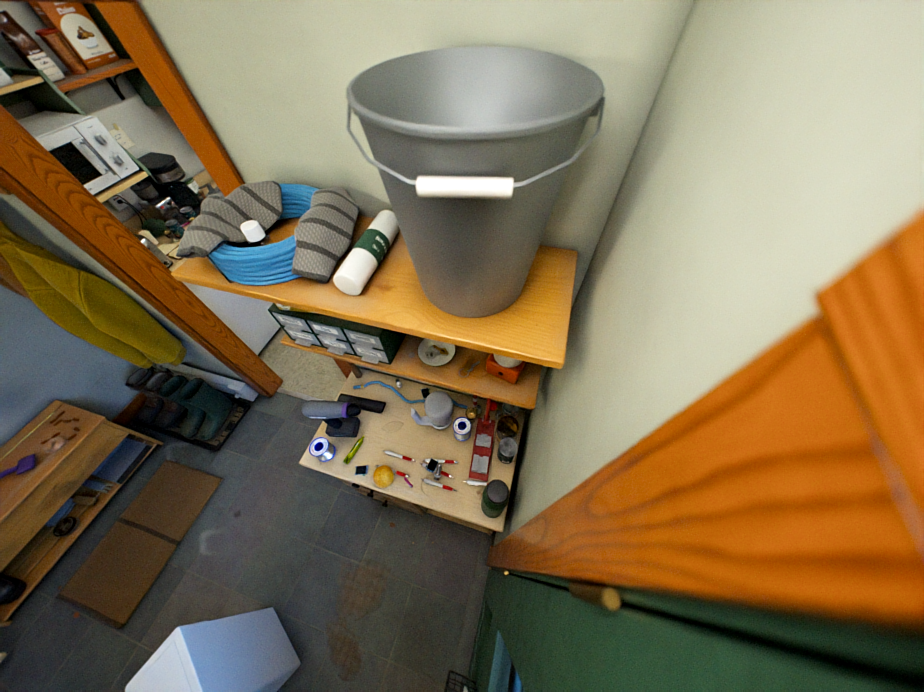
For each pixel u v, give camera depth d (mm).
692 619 153
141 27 517
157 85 592
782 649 138
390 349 851
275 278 580
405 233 428
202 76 570
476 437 1205
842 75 125
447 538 1782
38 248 1273
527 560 483
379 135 306
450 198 327
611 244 479
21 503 1531
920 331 67
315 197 612
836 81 128
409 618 1584
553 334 507
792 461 91
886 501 68
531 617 446
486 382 839
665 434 164
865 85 114
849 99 120
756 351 137
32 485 1565
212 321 1755
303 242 548
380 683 1453
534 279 583
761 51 188
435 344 907
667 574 136
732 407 120
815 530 81
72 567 1741
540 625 389
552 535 360
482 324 523
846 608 71
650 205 332
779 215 142
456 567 1702
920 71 97
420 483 1122
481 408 1285
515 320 526
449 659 1494
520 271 463
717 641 123
